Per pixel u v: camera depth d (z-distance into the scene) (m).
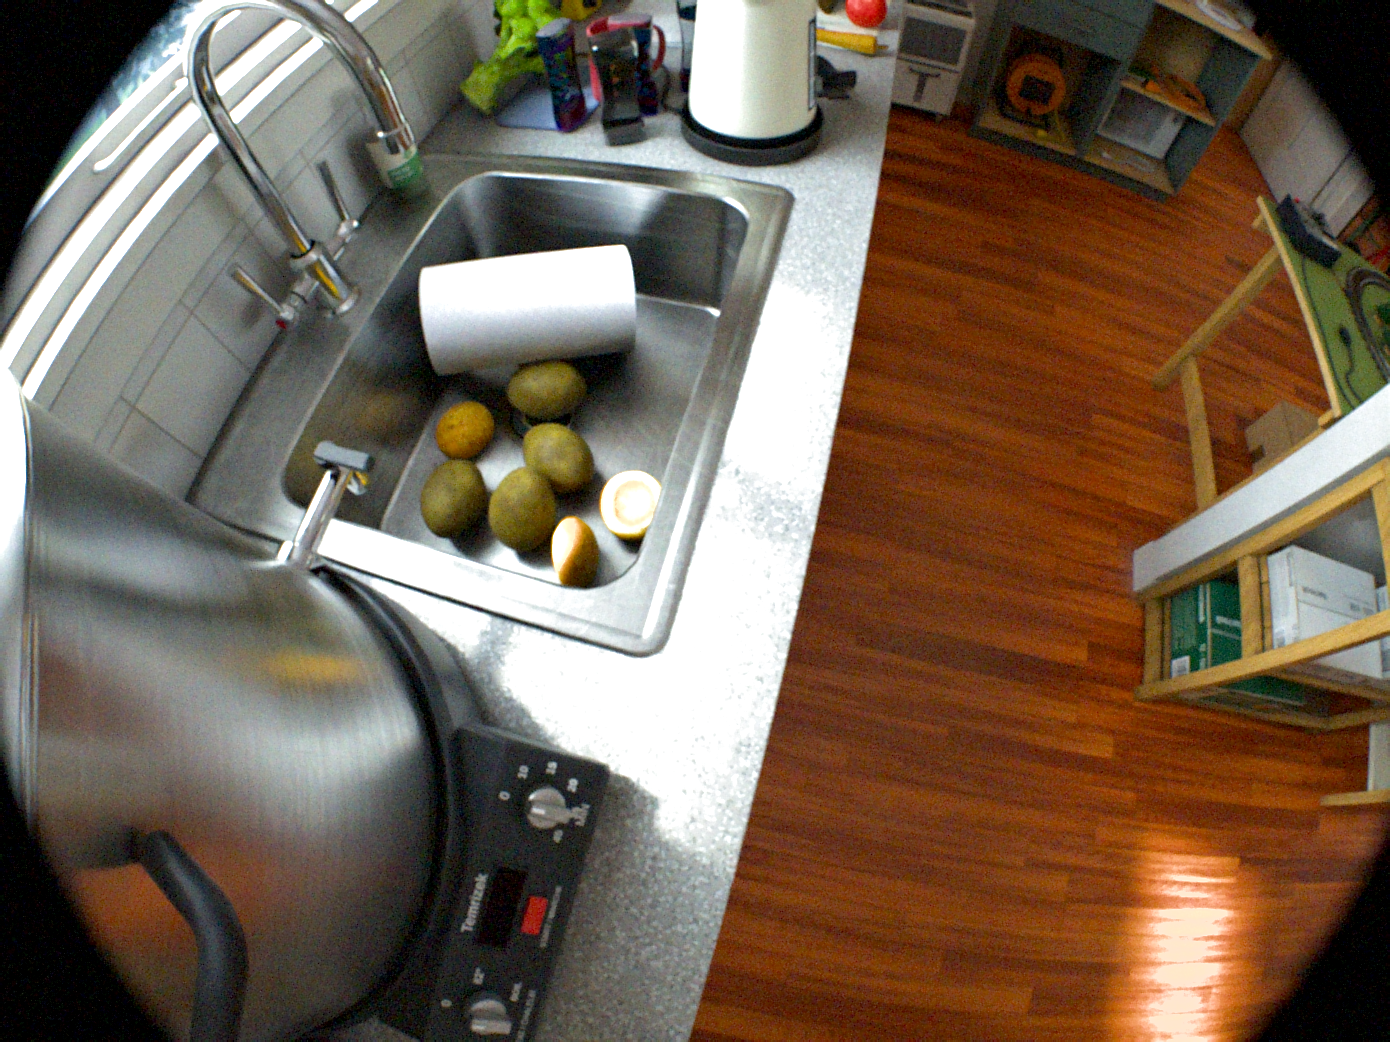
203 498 0.483
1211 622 1.103
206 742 0.154
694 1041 1.022
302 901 0.184
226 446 0.503
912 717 1.277
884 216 1.867
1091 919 1.084
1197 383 1.387
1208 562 1.105
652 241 0.694
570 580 0.577
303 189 0.524
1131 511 1.459
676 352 0.742
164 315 0.406
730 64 0.537
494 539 0.650
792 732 1.270
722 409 0.507
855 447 1.530
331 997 0.213
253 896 0.157
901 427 1.552
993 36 1.763
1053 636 1.337
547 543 0.648
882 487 1.487
